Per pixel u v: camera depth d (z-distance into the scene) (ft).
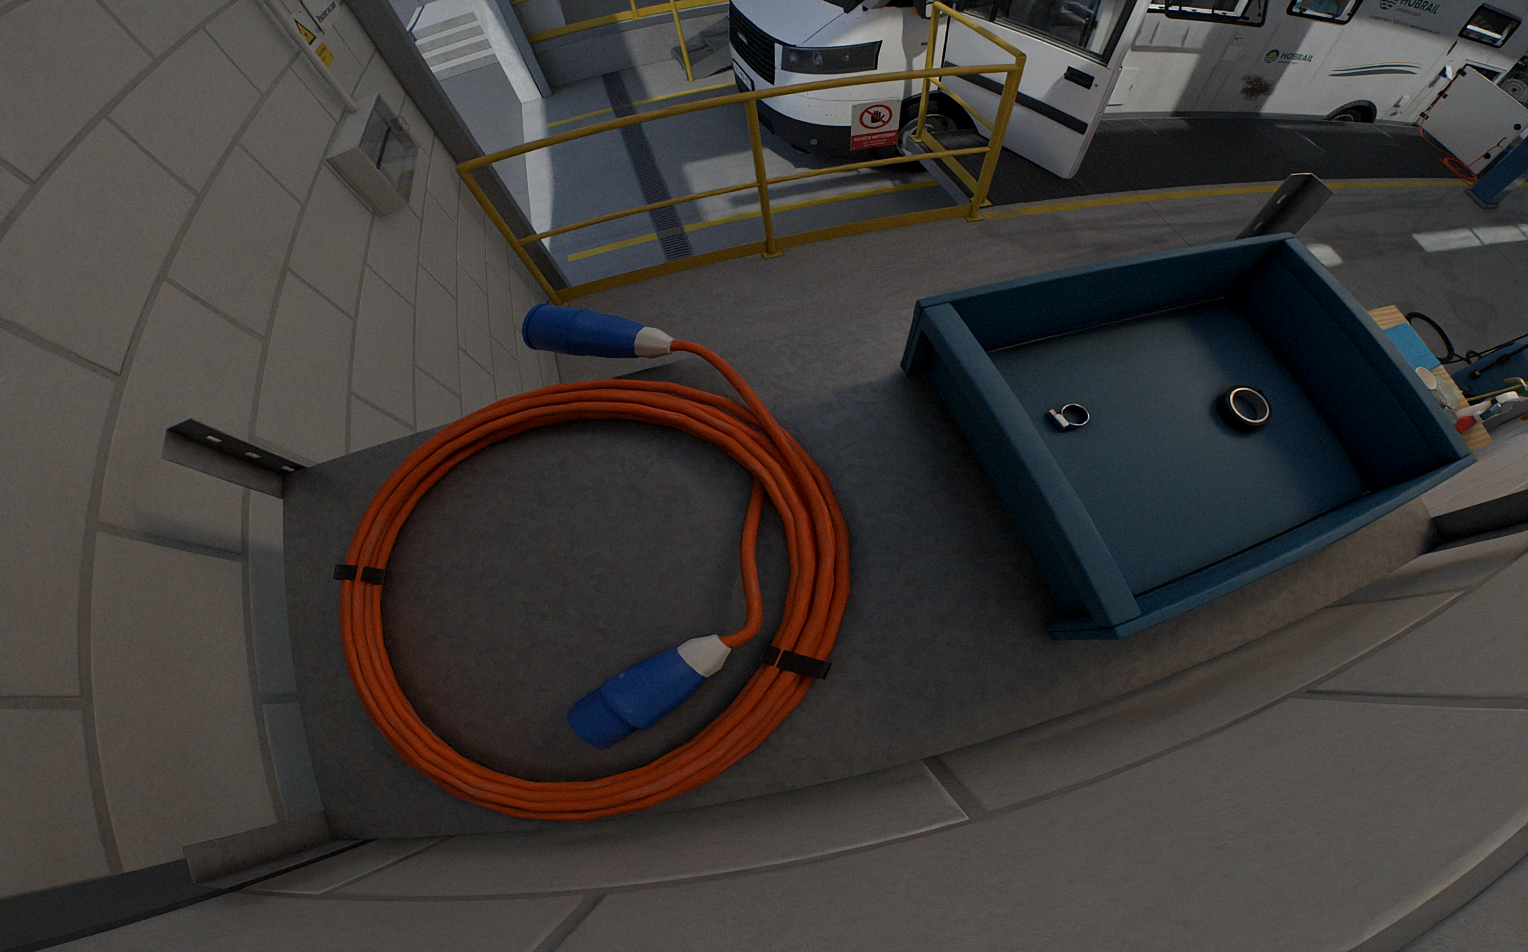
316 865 1.147
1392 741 0.547
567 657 1.421
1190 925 0.384
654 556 1.512
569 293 8.756
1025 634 1.352
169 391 1.847
